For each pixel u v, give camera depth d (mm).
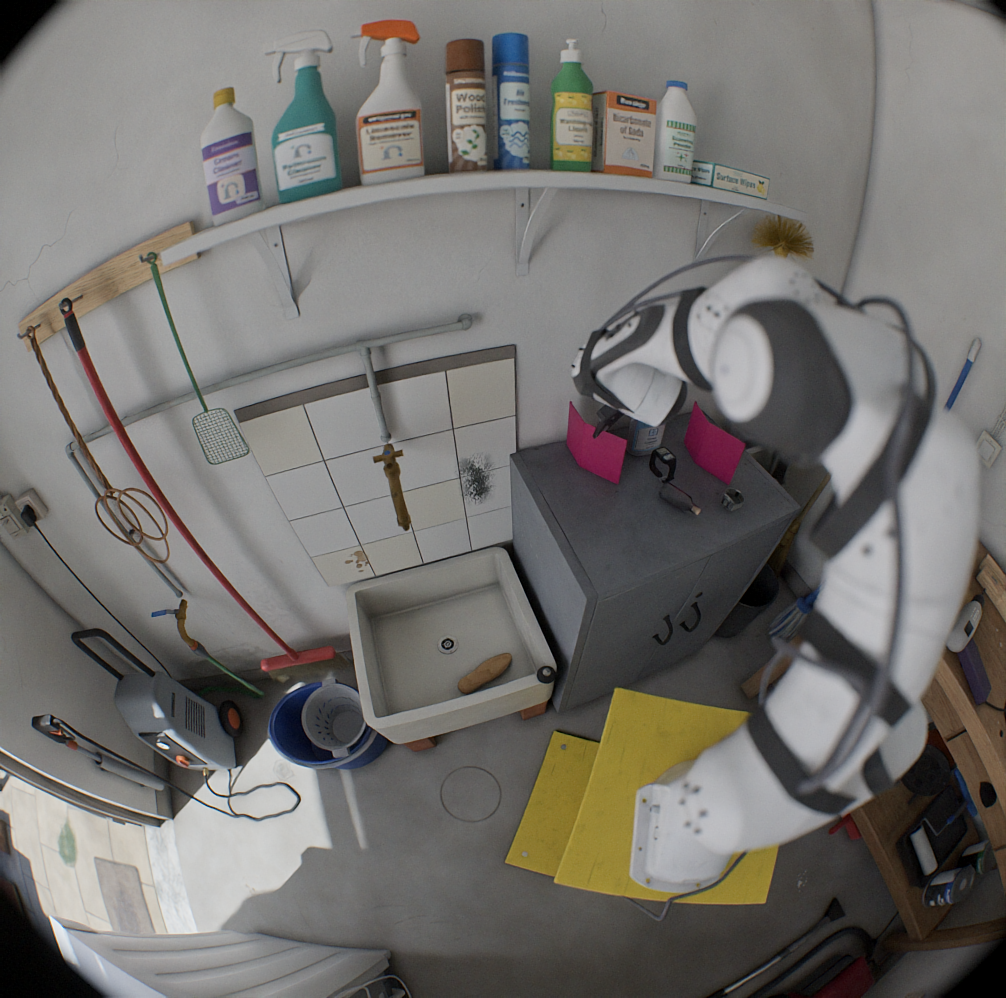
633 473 980
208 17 192
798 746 197
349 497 939
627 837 435
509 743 1247
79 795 452
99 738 667
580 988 547
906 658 156
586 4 384
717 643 1498
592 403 1029
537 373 914
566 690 1118
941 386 805
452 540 1170
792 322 199
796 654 205
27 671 462
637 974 570
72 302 359
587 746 1222
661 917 326
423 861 914
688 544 820
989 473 679
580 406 1021
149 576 838
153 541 783
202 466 735
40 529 573
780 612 1574
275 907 669
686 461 1012
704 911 724
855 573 189
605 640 927
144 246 410
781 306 207
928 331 797
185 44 210
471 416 918
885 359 196
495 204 635
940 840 457
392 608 1236
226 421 701
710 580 935
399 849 938
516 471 1006
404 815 1033
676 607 965
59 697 564
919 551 152
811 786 152
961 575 140
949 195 523
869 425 186
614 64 487
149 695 775
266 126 397
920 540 151
